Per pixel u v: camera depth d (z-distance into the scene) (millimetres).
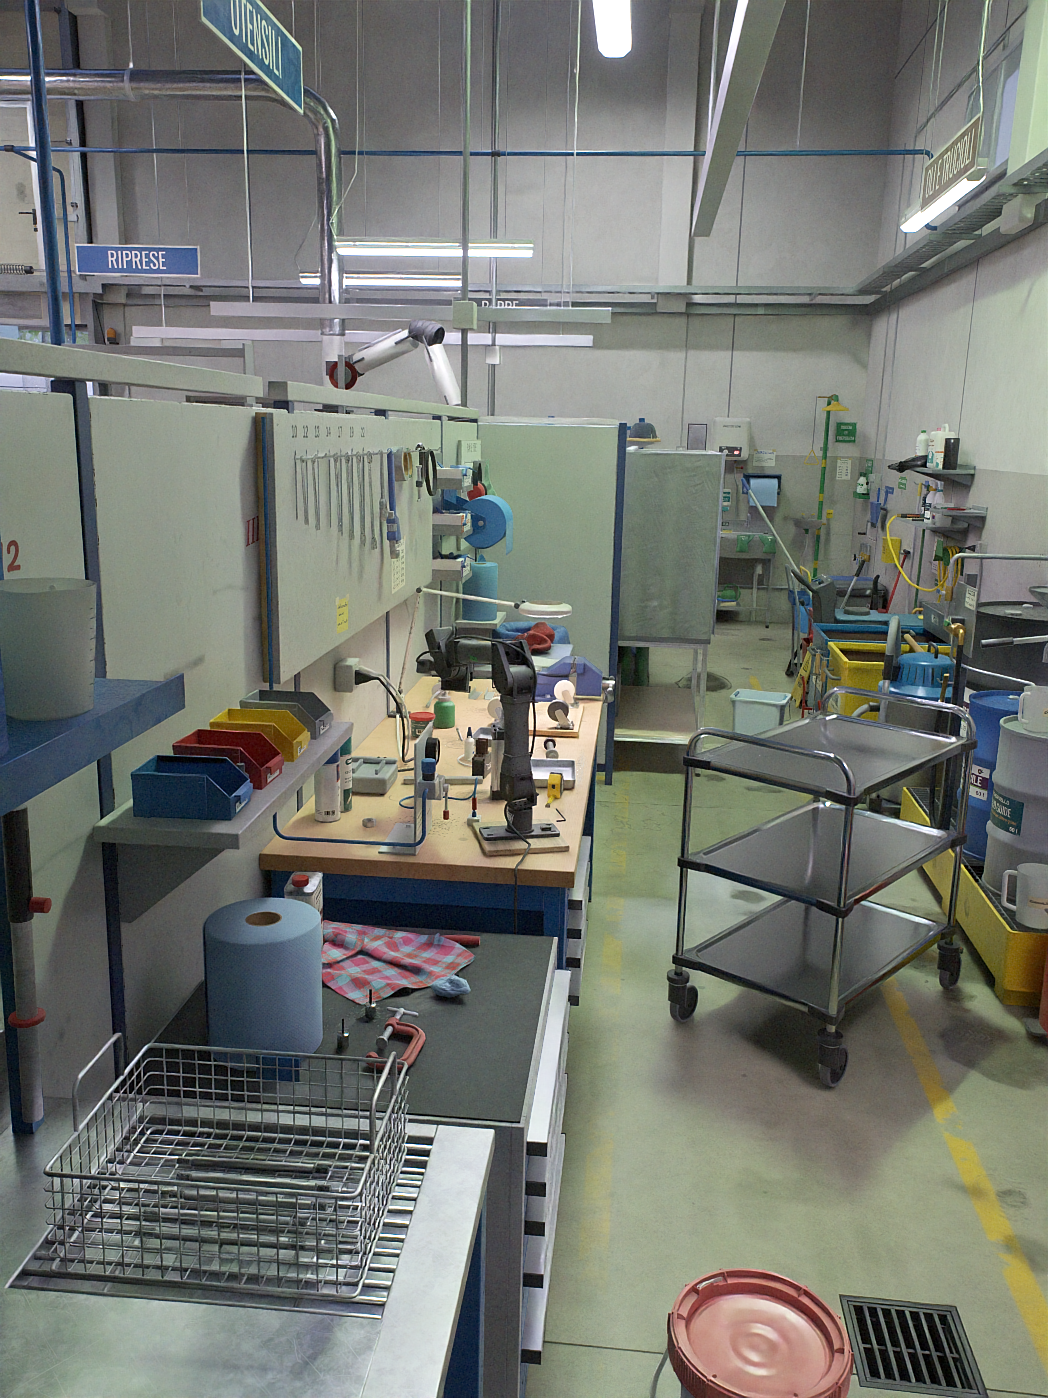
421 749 2663
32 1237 1372
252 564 2525
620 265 11188
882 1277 2614
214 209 11455
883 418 10303
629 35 3309
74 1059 1811
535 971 2385
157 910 2099
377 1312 1351
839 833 3828
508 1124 1867
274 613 2575
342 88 11093
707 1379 1982
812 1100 3291
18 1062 1543
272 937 1963
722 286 10799
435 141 11112
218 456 2298
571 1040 3577
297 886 2335
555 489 5853
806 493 11484
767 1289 2217
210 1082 1961
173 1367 1183
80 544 1751
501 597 6004
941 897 4772
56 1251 1336
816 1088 3352
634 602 6166
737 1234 2736
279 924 2015
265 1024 1976
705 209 3456
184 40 11143
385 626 3883
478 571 5275
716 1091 3321
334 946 2450
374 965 2391
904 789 5292
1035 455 6273
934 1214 2829
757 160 10867
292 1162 1525
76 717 1285
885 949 3723
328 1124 1598
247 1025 1974
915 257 8539
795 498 11505
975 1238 2750
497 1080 1984
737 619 11827
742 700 6776
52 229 2577
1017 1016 3806
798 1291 2202
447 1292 1296
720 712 7866
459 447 5191
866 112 10690
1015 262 6798
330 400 3068
